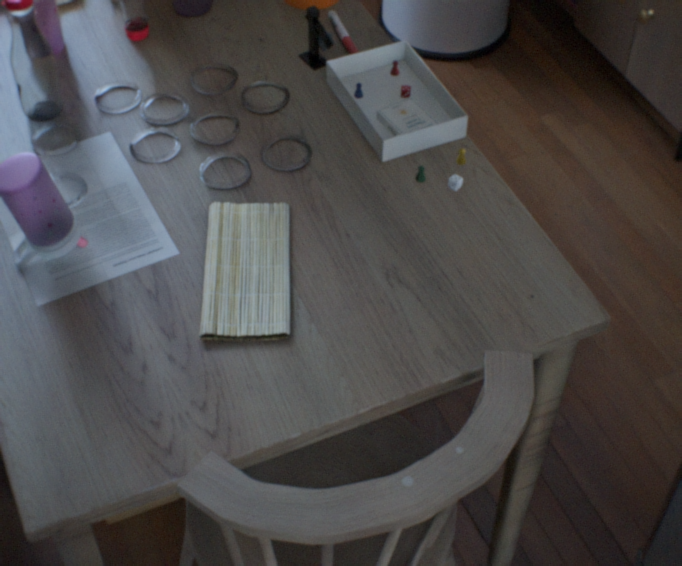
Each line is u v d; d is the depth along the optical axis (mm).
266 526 1117
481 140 2810
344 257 1497
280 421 1314
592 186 2693
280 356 1381
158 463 1273
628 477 2126
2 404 1329
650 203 2652
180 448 1287
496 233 1527
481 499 2096
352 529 1115
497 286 1460
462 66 3024
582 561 2003
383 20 3135
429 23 2969
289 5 1909
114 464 1272
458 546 2028
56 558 2008
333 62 1734
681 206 2647
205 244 1514
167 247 1510
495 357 1266
